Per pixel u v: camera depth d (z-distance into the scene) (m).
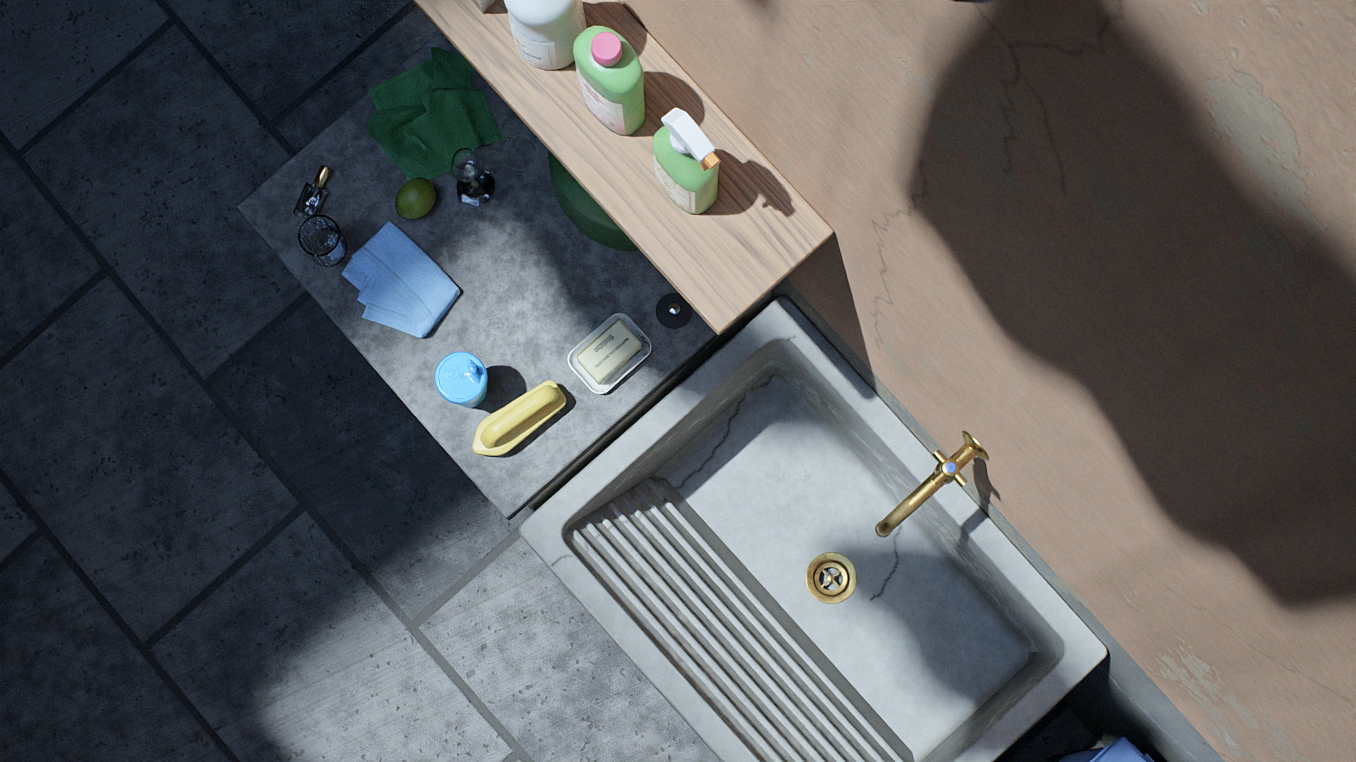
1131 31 1.446
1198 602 2.510
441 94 3.336
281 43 4.220
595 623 4.031
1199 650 2.696
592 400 3.289
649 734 3.997
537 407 3.206
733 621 3.410
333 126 3.363
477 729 4.000
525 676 4.016
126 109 4.201
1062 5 1.517
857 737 3.413
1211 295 1.701
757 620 3.449
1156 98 1.497
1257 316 1.645
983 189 2.024
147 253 4.153
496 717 4.005
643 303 3.313
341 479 4.079
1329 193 1.362
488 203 3.341
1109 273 1.886
